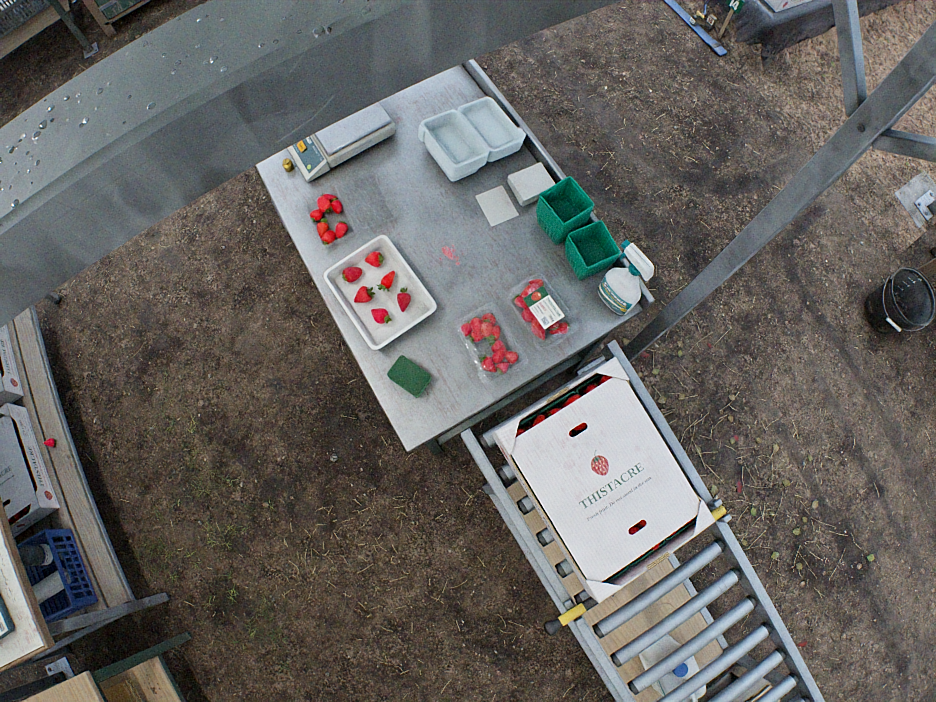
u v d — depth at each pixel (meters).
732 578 1.291
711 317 2.356
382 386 1.405
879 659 1.915
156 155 0.105
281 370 2.296
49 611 1.727
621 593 1.836
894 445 2.185
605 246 1.441
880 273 2.417
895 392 2.253
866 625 1.964
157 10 2.917
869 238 2.471
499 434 1.254
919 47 0.483
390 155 1.589
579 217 1.387
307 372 2.294
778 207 0.862
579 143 2.595
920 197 2.534
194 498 2.146
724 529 1.311
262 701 1.920
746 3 2.580
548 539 1.317
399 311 1.455
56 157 0.096
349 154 1.550
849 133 0.649
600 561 1.195
